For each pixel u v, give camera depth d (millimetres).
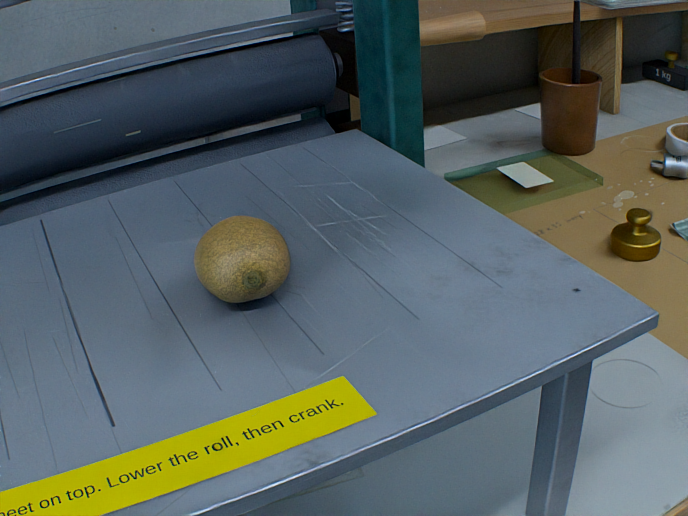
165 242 454
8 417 316
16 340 371
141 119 522
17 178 500
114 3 884
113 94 514
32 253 455
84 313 390
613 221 804
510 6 994
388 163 535
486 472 504
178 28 938
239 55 554
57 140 498
